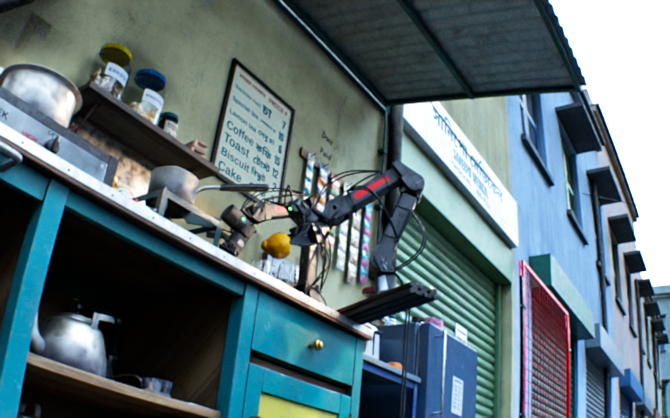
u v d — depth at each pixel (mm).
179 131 2207
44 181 1058
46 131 1142
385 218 3326
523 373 2454
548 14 2445
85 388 1171
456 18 2693
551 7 2421
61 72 1790
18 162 946
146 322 1660
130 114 1805
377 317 1774
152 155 2022
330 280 2866
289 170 2746
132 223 1227
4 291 1038
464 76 3099
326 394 1668
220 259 1389
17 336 946
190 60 2315
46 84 1244
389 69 3248
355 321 1818
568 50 2650
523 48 2730
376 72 3305
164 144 1951
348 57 3243
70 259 1480
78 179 1094
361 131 3373
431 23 2778
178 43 2271
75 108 1377
